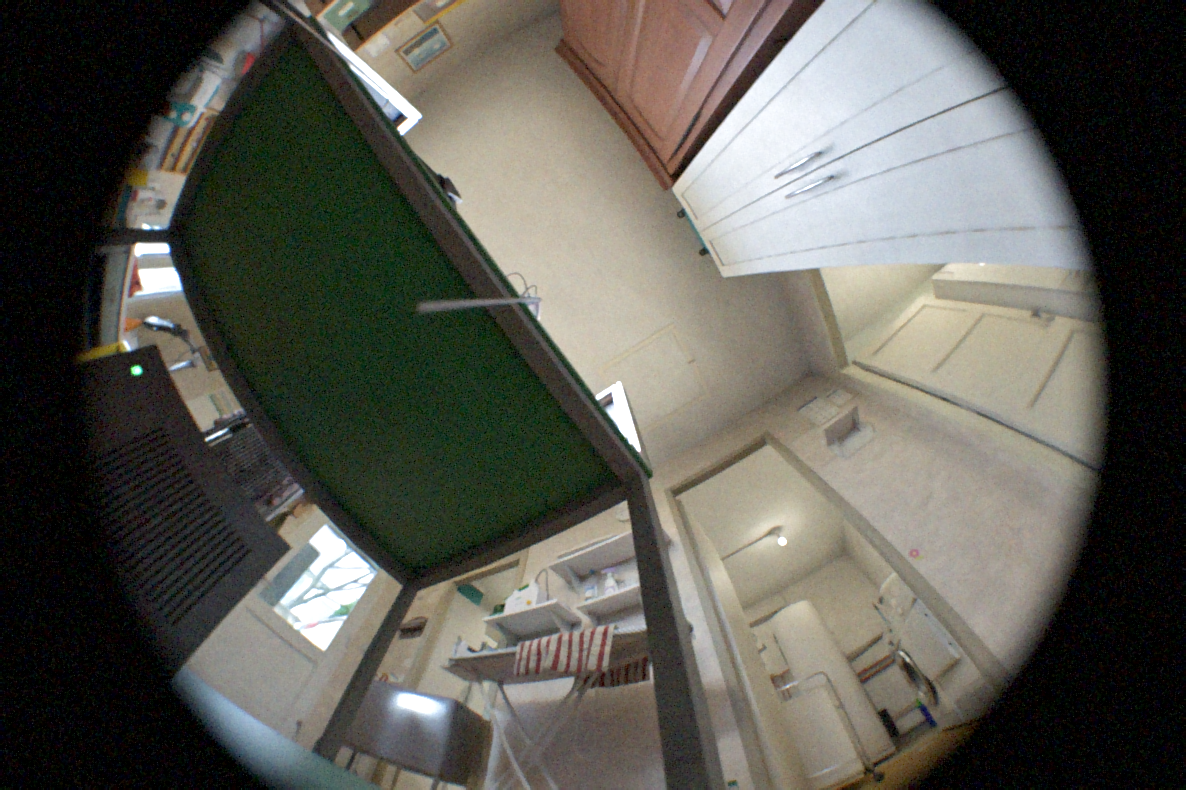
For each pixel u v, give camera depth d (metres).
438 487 0.628
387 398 0.559
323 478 0.638
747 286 2.021
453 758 0.745
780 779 0.415
